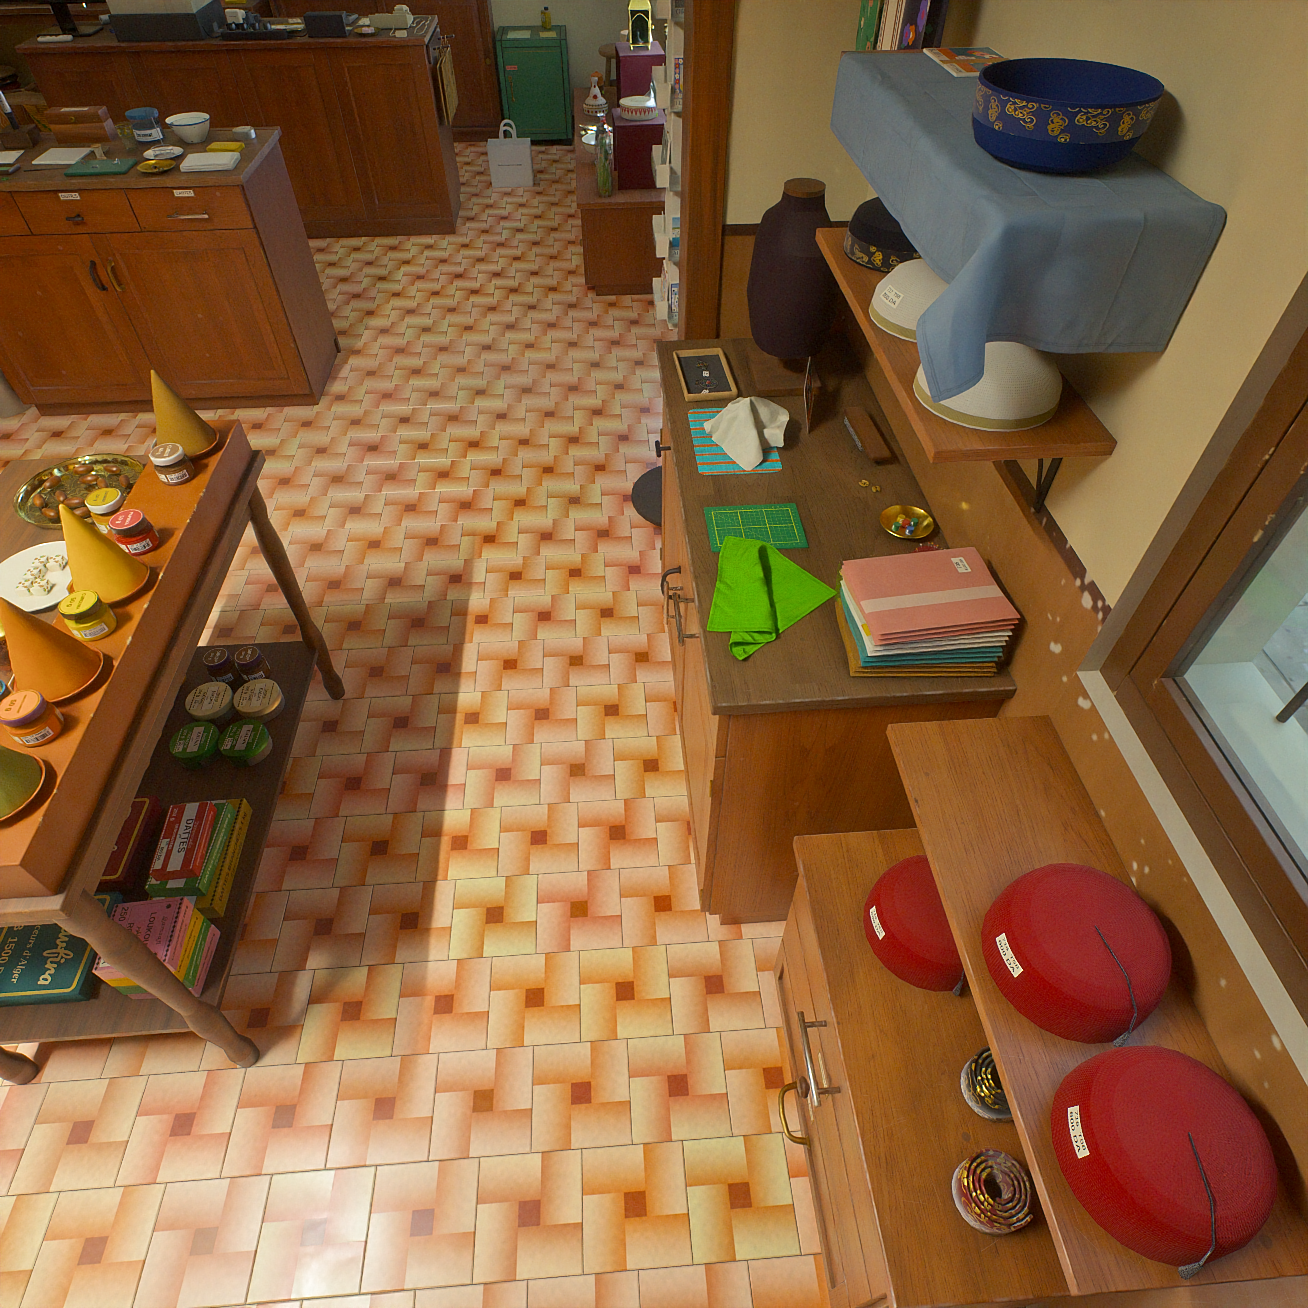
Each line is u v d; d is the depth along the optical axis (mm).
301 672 2166
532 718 2339
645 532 2900
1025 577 1248
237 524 1702
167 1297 1461
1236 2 788
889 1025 1176
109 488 1606
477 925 1925
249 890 1753
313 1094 1682
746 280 1993
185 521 1528
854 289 1295
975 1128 1087
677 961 1866
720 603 1417
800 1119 1546
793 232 1630
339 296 4181
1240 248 800
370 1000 1809
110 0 3888
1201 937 907
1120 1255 768
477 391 3549
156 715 1365
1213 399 846
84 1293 1465
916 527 1551
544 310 4068
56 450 3255
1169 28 880
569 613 2626
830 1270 1380
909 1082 1125
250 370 3289
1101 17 994
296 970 1857
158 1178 1583
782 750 1396
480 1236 1520
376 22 4138
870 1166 1058
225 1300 1458
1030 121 843
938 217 928
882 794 1524
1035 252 827
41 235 2873
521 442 3284
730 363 1981
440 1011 1793
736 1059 1725
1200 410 865
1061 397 1075
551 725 2322
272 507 3003
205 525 1591
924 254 972
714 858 1671
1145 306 871
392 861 2037
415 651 2516
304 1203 1555
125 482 1730
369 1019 1782
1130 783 1018
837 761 1433
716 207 1855
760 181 1833
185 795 1910
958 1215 1023
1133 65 941
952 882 1023
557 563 2790
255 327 3163
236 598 2677
